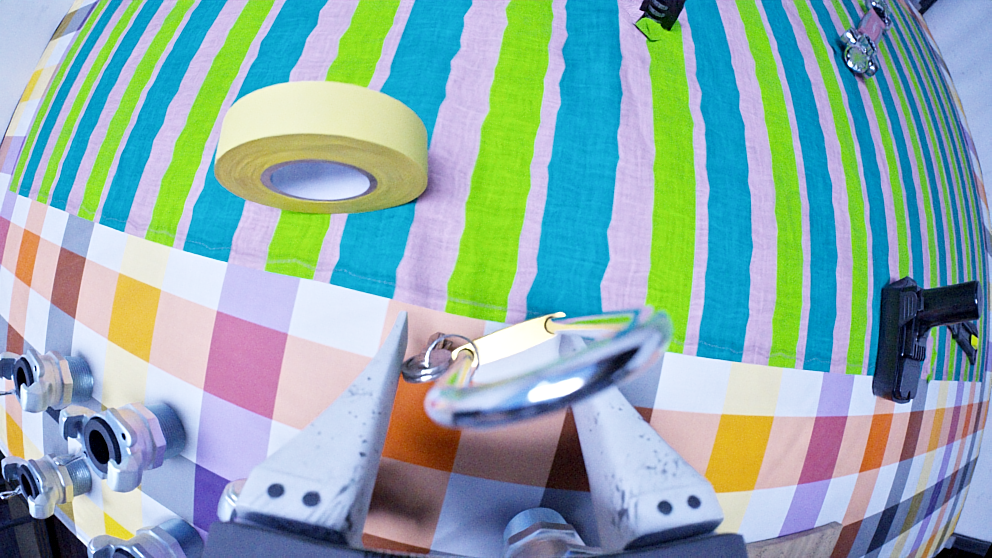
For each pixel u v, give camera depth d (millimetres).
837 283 163
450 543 163
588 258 183
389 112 126
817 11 202
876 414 138
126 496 177
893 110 176
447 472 171
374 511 169
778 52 196
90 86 246
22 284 217
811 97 187
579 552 109
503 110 200
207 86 224
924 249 150
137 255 207
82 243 214
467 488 168
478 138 198
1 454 892
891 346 131
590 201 187
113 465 115
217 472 178
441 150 191
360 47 216
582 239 185
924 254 149
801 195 176
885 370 132
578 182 190
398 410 178
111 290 204
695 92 194
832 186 174
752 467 151
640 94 193
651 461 86
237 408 184
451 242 187
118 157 223
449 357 148
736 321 169
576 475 164
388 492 171
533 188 191
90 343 199
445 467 171
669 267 178
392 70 209
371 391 117
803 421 151
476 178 194
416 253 182
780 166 181
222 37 232
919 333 111
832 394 150
